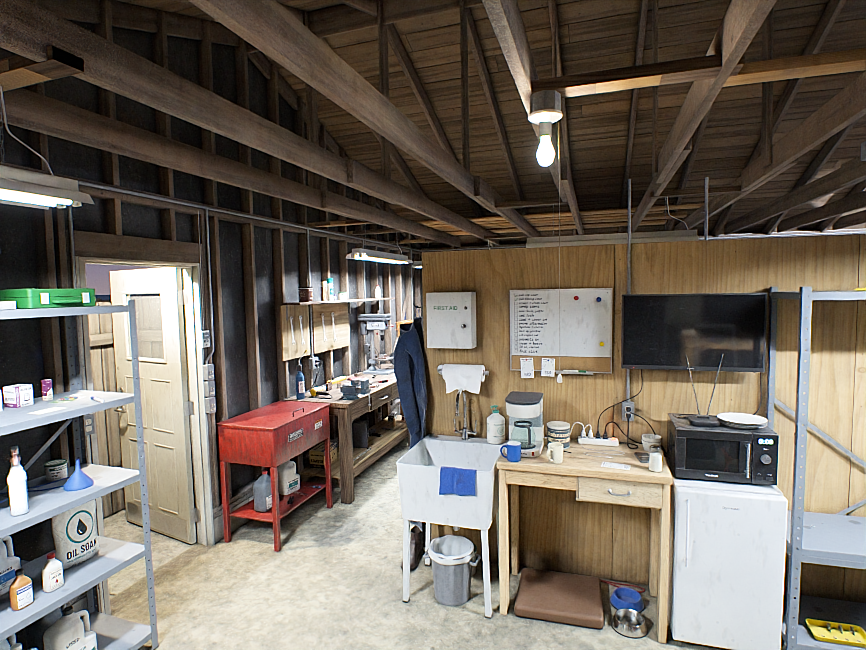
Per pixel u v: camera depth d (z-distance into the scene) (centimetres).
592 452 283.6
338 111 493.3
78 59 140.2
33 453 253.5
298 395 440.2
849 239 257.4
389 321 678.5
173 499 369.0
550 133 167.7
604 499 256.3
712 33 365.1
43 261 252.9
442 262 329.6
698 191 353.6
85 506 240.5
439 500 278.6
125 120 303.6
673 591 250.4
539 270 309.9
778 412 273.6
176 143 252.8
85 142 207.3
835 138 452.9
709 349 271.8
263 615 282.8
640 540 301.9
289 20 138.5
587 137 500.4
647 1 329.0
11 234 243.6
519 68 146.5
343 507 425.0
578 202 630.5
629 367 285.8
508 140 516.6
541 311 310.3
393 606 289.3
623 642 254.9
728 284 277.1
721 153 506.0
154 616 255.8
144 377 375.6
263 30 127.7
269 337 441.3
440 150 274.0
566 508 314.9
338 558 343.2
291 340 454.9
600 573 310.9
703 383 284.7
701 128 449.5
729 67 147.8
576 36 379.5
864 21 342.0
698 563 243.4
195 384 355.1
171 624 275.5
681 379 288.3
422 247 814.9
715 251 278.0
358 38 399.6
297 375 440.0
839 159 496.7
